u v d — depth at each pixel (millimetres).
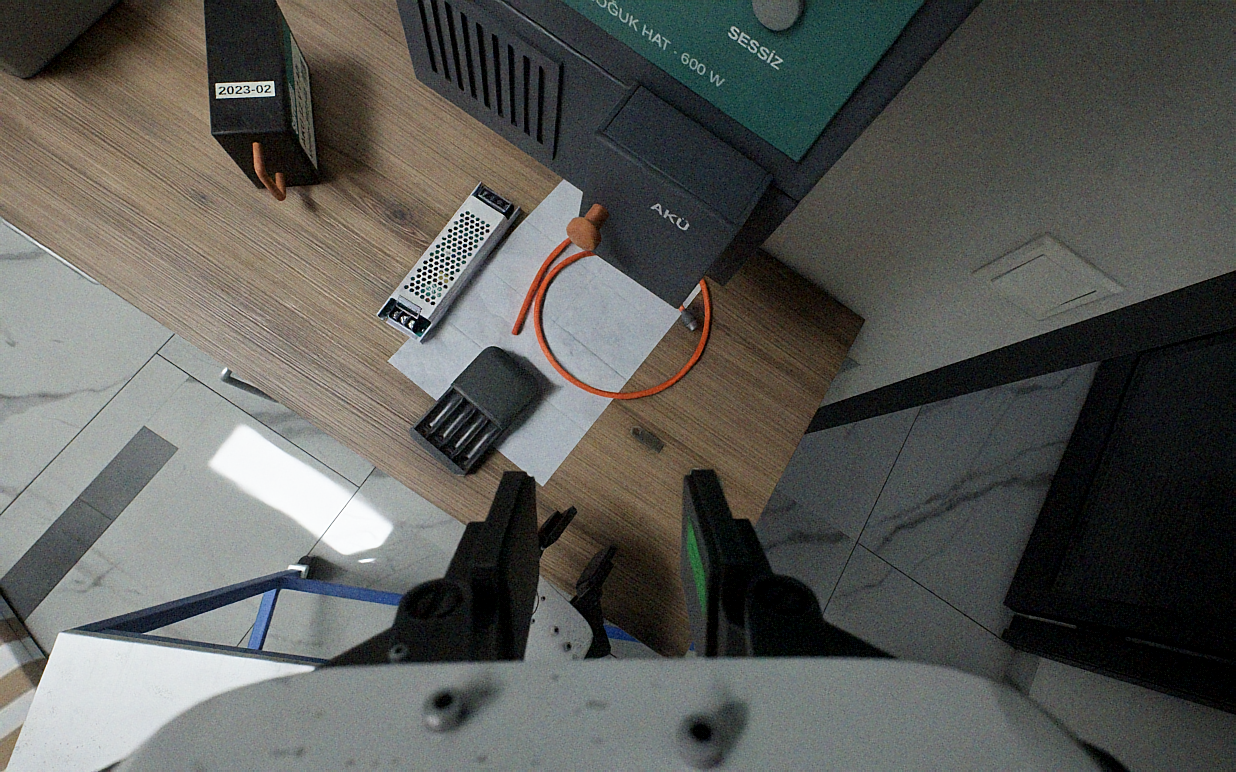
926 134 449
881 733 54
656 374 632
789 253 671
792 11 212
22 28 549
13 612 1218
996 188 455
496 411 563
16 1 532
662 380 631
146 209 579
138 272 564
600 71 305
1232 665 1103
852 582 1543
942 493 1646
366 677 60
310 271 593
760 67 244
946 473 1662
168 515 1306
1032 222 462
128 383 1352
